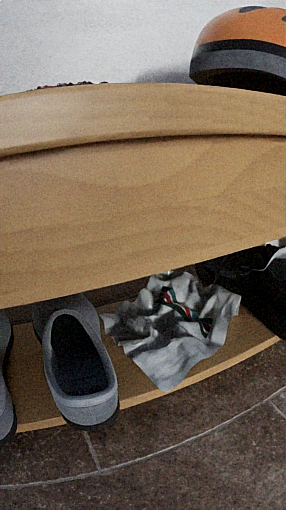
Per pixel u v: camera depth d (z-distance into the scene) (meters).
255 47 0.202
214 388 0.458
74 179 0.174
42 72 0.425
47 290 0.191
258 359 0.504
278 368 0.469
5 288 0.181
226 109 0.145
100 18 0.419
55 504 0.260
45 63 0.421
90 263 0.196
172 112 0.136
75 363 0.354
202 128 0.144
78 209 0.181
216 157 0.203
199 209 0.212
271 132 0.162
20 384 0.331
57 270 0.189
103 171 0.179
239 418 0.385
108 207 0.187
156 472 0.314
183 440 0.364
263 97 0.151
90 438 0.381
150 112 0.132
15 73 0.410
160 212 0.201
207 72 0.254
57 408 0.297
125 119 0.130
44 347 0.319
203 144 0.196
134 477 0.308
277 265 0.452
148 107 0.131
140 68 0.478
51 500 0.266
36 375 0.348
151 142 0.183
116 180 0.183
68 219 0.181
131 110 0.129
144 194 0.193
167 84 0.131
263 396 0.416
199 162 0.199
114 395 0.266
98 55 0.445
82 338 0.403
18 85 0.420
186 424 0.393
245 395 0.428
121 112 0.128
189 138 0.190
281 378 0.444
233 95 0.144
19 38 0.388
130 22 0.438
